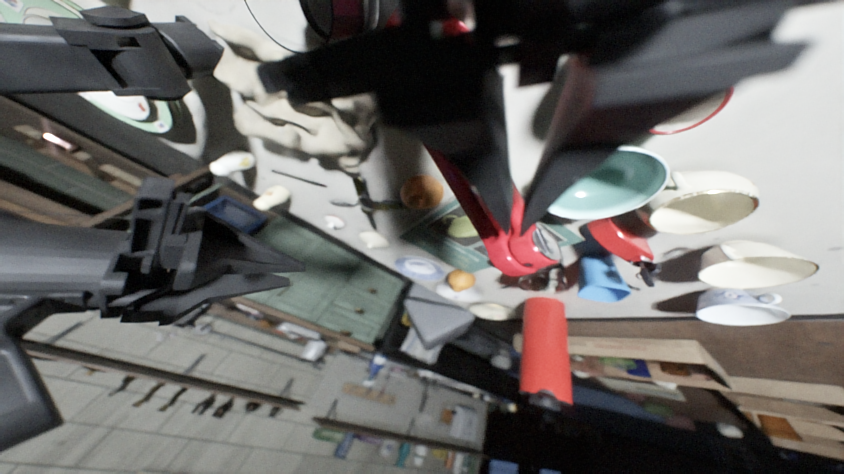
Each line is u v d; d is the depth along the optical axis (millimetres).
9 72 203
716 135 247
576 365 999
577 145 67
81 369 1366
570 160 72
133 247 127
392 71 58
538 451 12801
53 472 1205
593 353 753
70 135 1293
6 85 207
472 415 2764
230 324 1845
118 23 216
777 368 639
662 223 312
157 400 1491
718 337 584
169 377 1478
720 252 334
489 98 63
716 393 949
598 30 52
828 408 757
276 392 1861
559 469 13290
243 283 195
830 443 1015
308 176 476
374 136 357
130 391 1443
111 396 1394
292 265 193
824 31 177
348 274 1967
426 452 2240
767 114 223
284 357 1977
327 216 570
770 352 580
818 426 903
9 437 79
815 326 457
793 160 248
